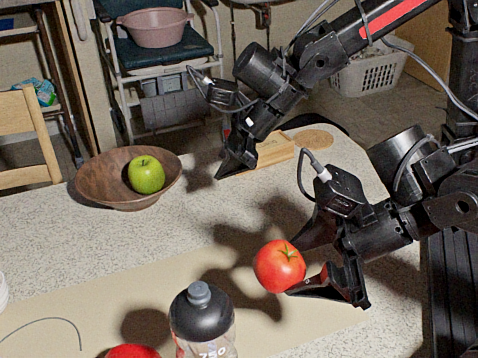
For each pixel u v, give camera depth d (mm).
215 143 2771
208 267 918
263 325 808
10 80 2684
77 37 2064
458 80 829
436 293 795
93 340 796
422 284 868
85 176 1078
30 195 1121
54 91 2406
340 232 572
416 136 522
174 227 1014
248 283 883
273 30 3101
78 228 1022
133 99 3002
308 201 1068
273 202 1070
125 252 960
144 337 797
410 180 524
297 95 807
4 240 1000
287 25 3119
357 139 2753
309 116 2797
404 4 739
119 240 988
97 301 861
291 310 831
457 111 858
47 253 965
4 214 1069
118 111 2660
